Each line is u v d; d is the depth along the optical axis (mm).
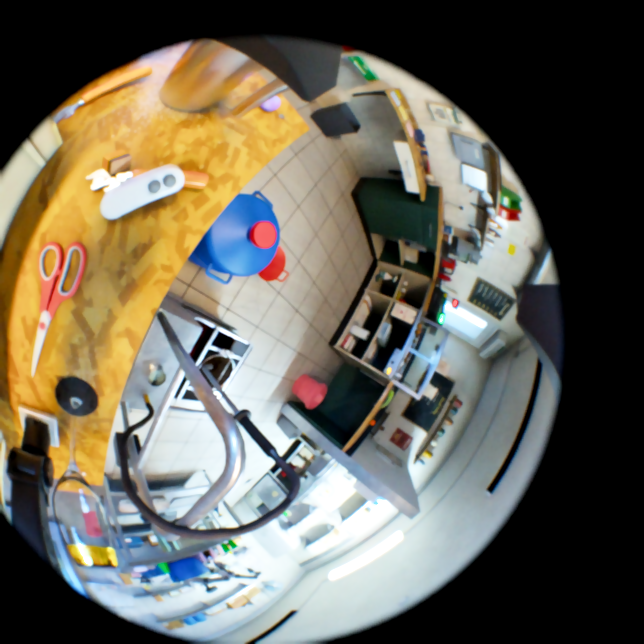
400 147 505
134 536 1332
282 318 1509
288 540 2466
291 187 994
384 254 1921
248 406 1770
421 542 624
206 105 103
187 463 1615
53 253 116
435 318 1477
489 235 562
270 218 601
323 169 1040
